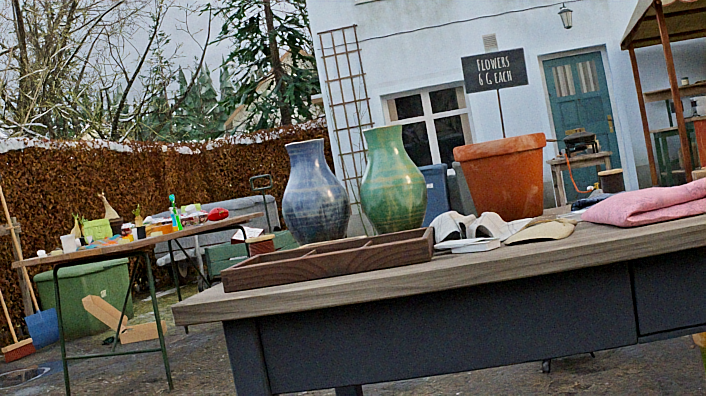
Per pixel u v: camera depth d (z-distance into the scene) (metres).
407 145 10.465
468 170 1.244
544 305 0.861
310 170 1.282
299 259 0.923
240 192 11.093
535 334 0.865
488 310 0.874
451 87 10.295
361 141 10.397
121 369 4.488
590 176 9.993
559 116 10.038
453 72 10.129
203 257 8.913
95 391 3.969
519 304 0.867
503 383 2.948
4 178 6.383
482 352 0.877
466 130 10.308
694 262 0.825
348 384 0.908
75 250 3.675
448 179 10.201
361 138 10.356
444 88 10.313
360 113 10.332
